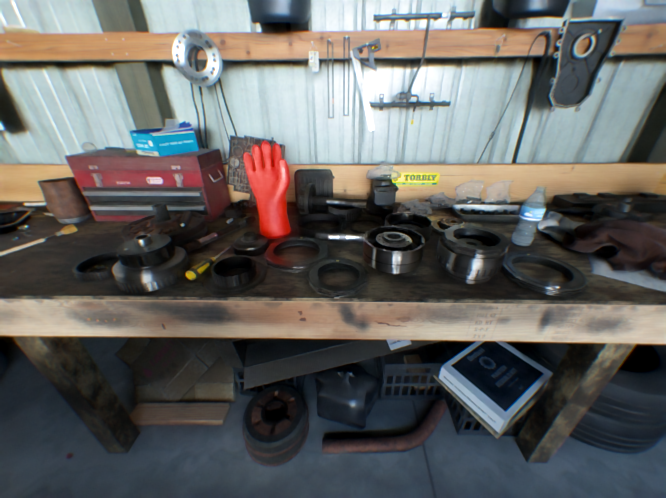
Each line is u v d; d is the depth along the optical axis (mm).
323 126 1325
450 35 1036
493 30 1026
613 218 1072
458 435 1248
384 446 1161
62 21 1153
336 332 753
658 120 1236
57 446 1222
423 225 1039
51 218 1203
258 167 957
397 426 1283
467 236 838
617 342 746
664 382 1049
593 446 1180
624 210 1064
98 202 1128
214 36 1054
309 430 1270
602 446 1162
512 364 1147
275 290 722
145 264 722
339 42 1054
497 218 1123
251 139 1225
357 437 1200
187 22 1143
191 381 1368
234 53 1078
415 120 1303
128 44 1073
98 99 1291
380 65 1200
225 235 1035
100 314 739
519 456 1173
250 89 1256
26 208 1292
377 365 1539
